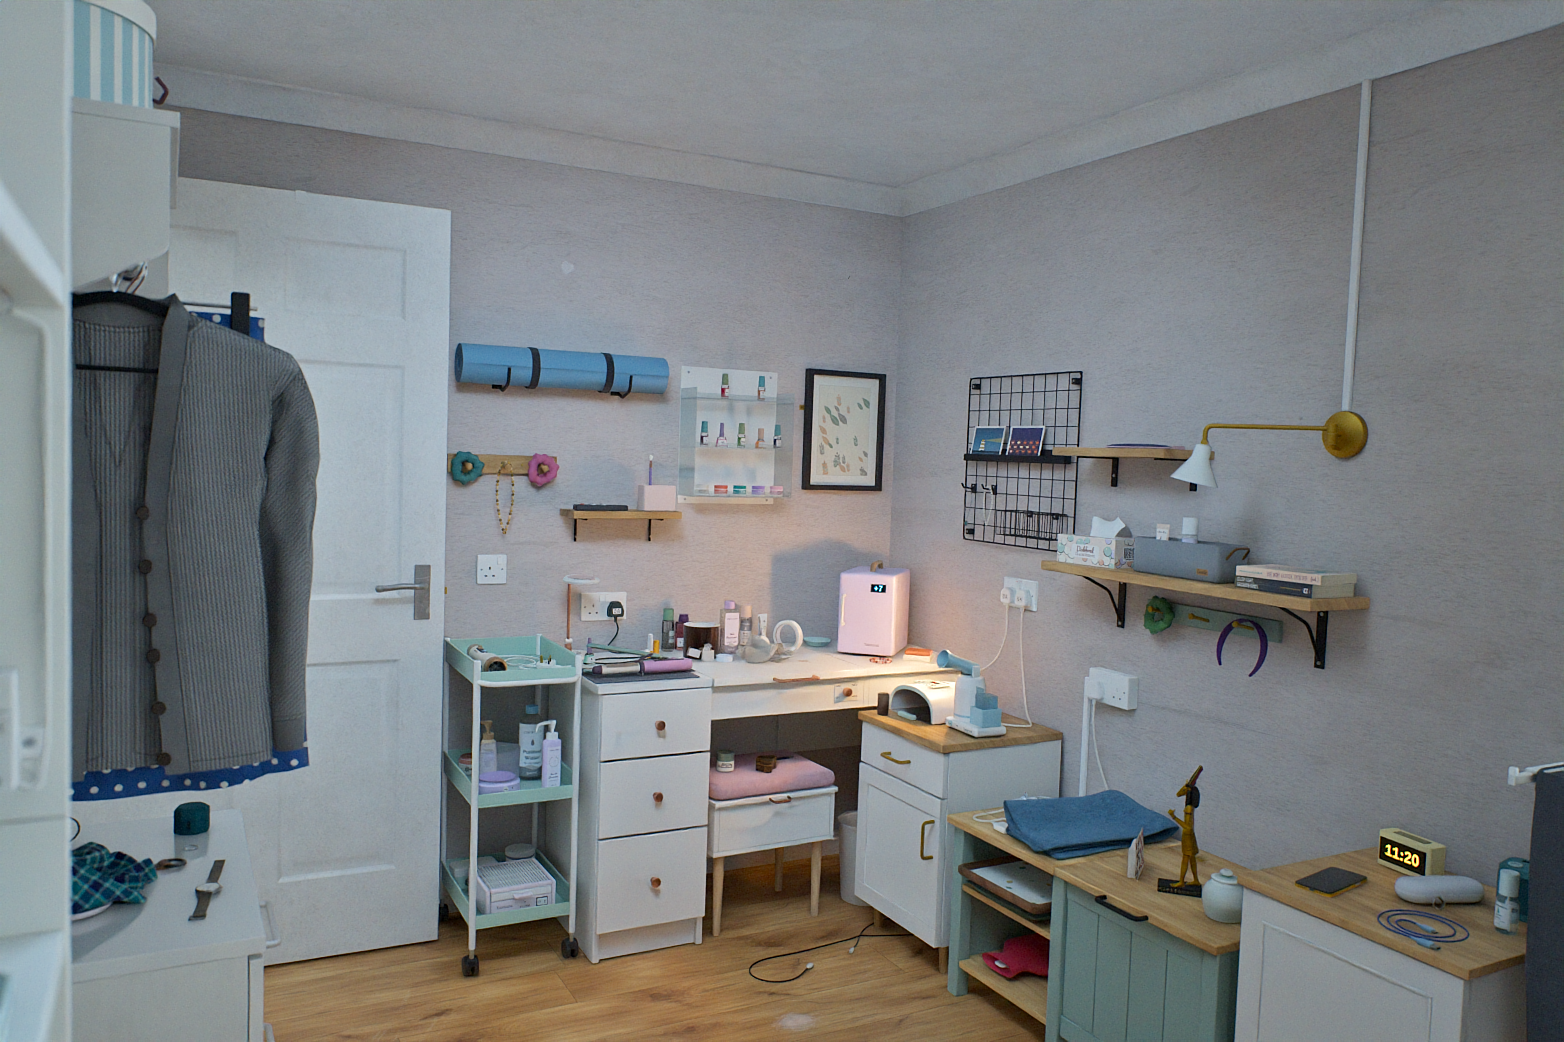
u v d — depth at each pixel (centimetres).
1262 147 266.9
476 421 334.0
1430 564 231.1
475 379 323.2
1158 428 294.6
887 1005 293.7
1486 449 221.3
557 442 345.7
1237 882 220.2
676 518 350.4
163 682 142.2
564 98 301.7
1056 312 328.6
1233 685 273.6
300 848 303.6
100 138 131.6
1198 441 283.2
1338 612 249.2
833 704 340.9
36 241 48.7
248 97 298.8
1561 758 209.2
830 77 277.4
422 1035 270.8
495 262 333.5
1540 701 212.5
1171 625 290.6
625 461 356.2
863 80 278.8
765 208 372.8
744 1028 279.4
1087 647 317.1
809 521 388.3
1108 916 252.2
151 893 157.6
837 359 389.1
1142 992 243.9
